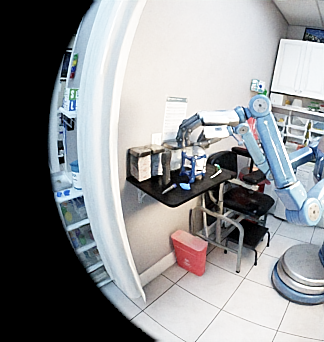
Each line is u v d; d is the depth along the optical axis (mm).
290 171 747
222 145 2020
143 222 1112
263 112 722
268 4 2154
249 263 1735
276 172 736
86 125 541
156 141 1162
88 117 525
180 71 1233
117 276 653
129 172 976
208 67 1514
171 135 1298
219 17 1429
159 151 1071
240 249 1520
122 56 548
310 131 2849
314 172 1454
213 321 977
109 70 530
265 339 910
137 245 1045
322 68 2630
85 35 839
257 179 1449
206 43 1397
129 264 703
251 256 1846
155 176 1090
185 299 1098
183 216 1570
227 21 1548
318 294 1300
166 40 1022
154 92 1063
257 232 1933
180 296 1109
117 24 493
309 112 2866
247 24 1869
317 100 3014
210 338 816
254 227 2012
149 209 1169
